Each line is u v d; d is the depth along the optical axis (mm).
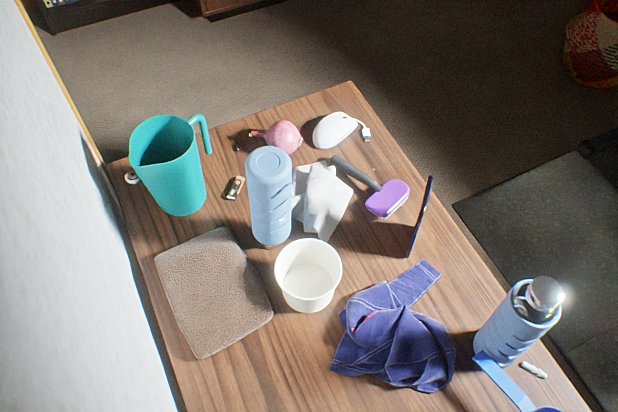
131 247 1123
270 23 2446
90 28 2395
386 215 1005
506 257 1783
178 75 2240
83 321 472
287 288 942
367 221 1034
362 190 1076
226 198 1056
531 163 2020
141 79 2221
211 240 951
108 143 2024
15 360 290
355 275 969
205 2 2296
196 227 1017
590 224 1865
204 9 2319
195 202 1011
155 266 969
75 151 844
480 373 874
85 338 456
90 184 869
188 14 2468
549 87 2255
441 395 853
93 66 2258
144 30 2397
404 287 954
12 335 299
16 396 273
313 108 1200
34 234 424
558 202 1915
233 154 1119
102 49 2319
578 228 1855
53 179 585
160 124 951
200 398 841
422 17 2498
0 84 510
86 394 395
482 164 2012
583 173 1992
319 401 843
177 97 2168
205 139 1017
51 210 516
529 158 2034
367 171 1103
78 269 533
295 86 2221
